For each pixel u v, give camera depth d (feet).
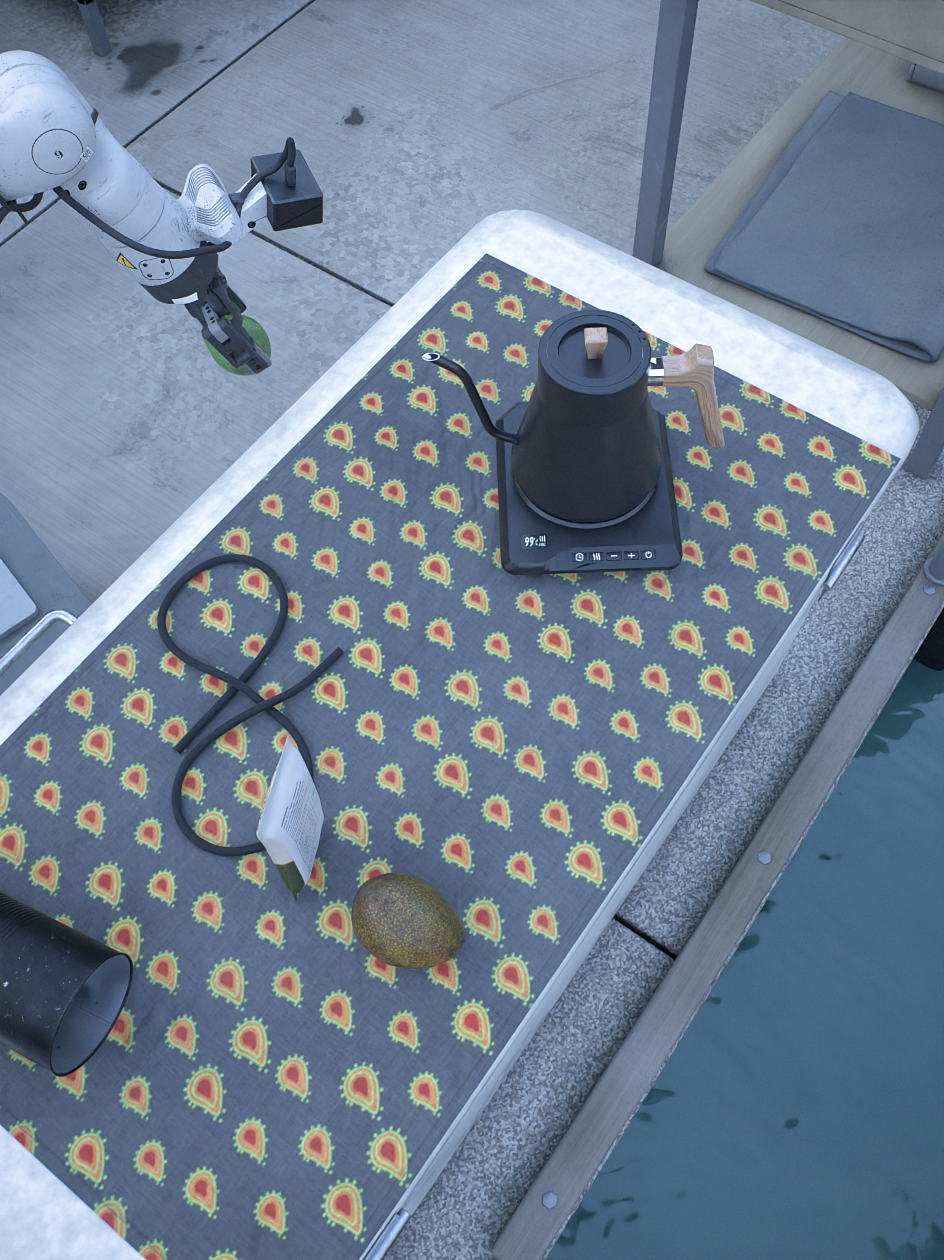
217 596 3.728
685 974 4.897
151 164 7.781
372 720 3.497
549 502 3.644
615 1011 4.987
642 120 7.867
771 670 5.152
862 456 3.936
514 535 3.696
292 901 3.229
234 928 3.196
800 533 3.788
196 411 6.699
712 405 3.500
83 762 3.453
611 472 3.518
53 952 2.866
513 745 3.445
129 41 8.472
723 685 3.524
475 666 3.578
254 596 3.724
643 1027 4.795
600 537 3.683
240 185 7.649
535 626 3.642
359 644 3.627
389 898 2.969
